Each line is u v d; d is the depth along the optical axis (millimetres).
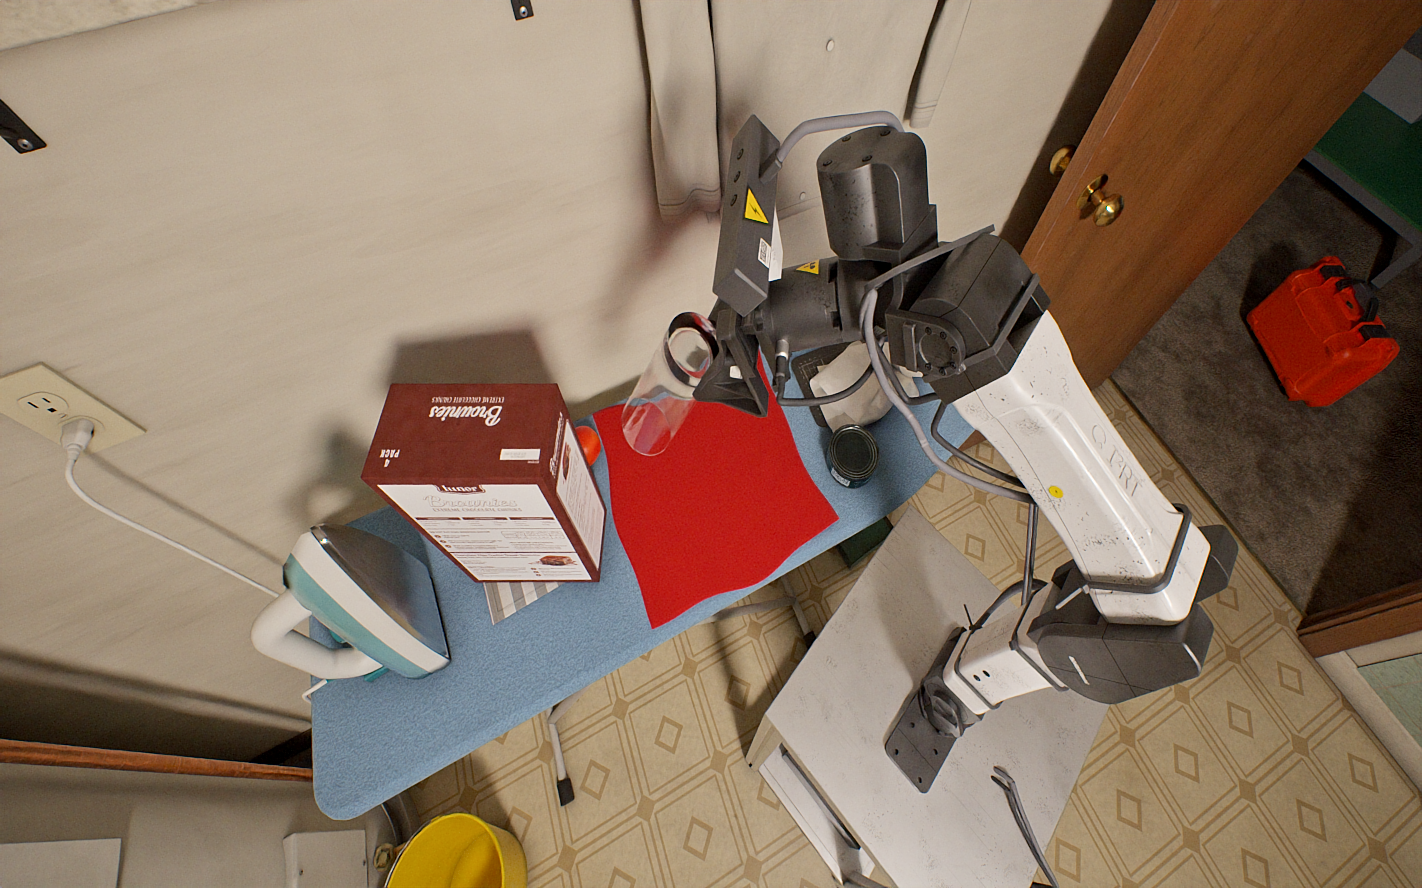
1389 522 1754
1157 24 782
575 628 748
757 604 1456
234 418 687
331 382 716
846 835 1177
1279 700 1520
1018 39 855
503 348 810
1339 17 931
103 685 920
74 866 655
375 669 704
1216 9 790
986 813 690
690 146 665
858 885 1144
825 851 1244
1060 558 1698
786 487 842
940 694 632
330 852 1080
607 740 1468
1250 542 1722
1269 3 829
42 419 579
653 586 773
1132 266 1325
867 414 880
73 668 860
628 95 632
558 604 762
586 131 639
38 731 925
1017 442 350
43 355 543
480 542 655
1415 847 1370
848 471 823
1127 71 838
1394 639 1390
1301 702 1518
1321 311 1812
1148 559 330
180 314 575
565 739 1468
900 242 339
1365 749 1467
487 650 735
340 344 684
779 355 412
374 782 666
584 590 771
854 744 723
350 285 637
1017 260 337
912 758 707
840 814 695
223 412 675
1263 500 1786
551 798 1408
